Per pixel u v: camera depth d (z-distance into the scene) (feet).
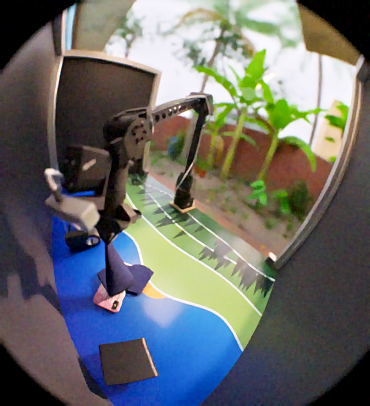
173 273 1.282
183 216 2.219
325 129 12.243
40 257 0.634
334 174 0.794
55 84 0.845
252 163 15.152
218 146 12.420
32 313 0.225
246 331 0.807
